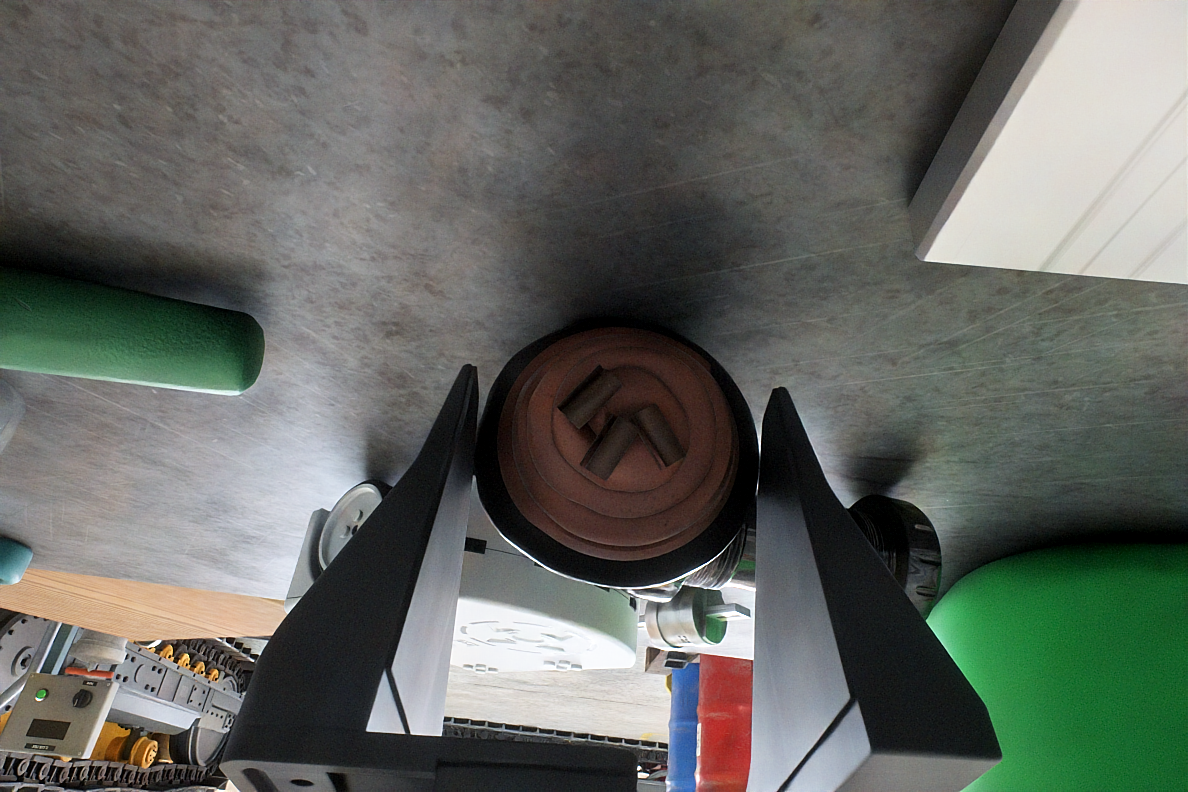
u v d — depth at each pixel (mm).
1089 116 109
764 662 165
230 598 1024
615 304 184
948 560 310
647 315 186
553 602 252
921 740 115
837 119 131
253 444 280
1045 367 188
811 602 138
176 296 200
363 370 224
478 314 193
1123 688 239
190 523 372
